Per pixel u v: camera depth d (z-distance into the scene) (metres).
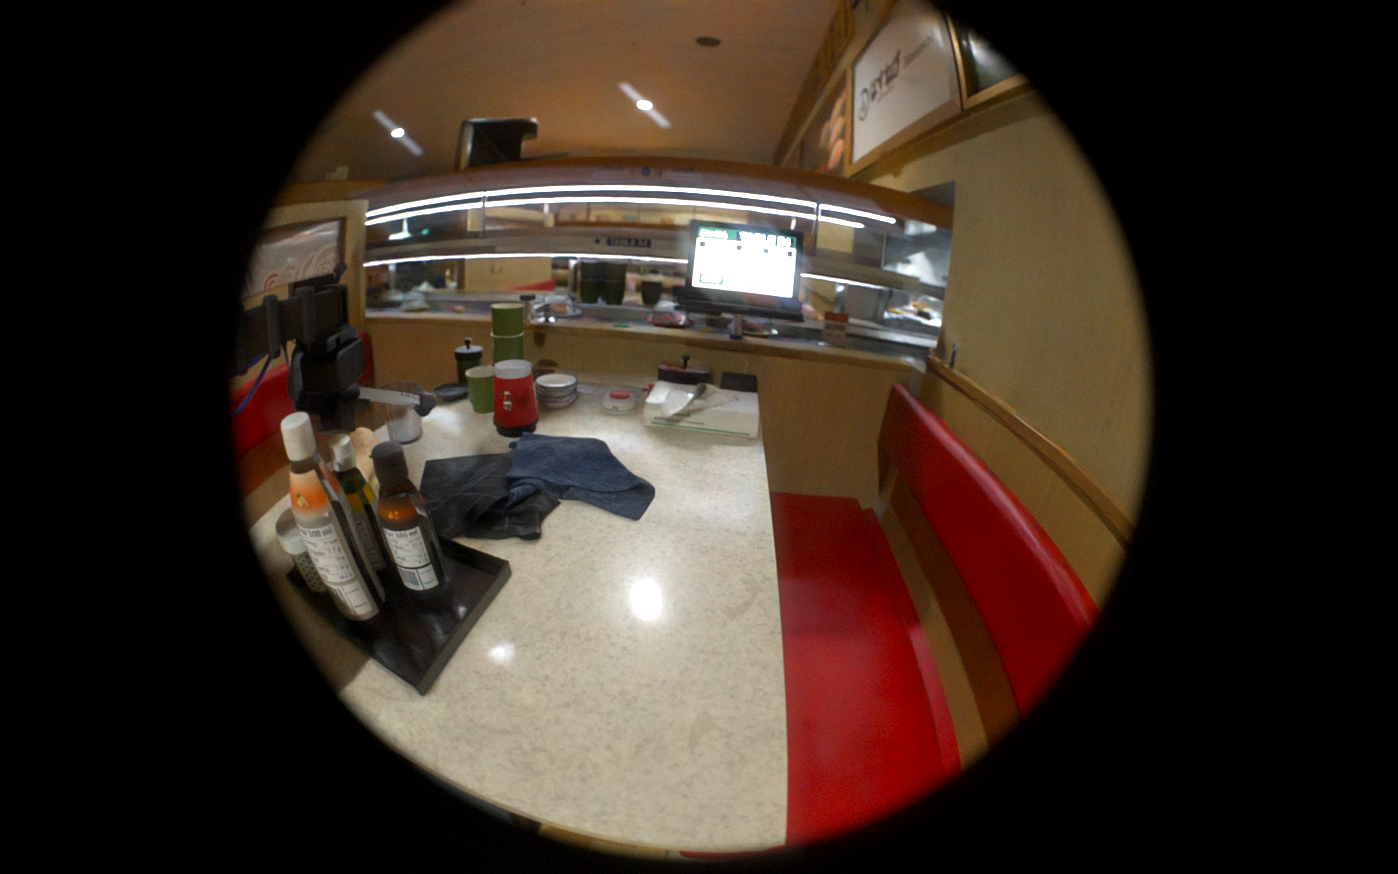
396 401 0.500
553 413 0.828
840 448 1.124
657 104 4.117
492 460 0.620
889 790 0.325
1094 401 0.360
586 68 2.972
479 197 1.533
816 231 1.046
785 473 1.164
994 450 0.597
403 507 0.301
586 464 0.617
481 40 2.002
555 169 1.043
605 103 4.070
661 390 0.854
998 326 0.632
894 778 0.347
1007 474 0.546
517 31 2.002
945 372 0.807
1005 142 0.517
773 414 1.110
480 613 0.339
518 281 2.330
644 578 0.433
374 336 1.153
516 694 0.266
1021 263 0.544
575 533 0.492
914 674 0.551
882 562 0.874
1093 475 0.339
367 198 1.092
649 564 0.456
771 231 0.892
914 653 0.604
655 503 0.574
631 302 1.447
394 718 0.191
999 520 0.483
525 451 0.618
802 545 0.933
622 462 0.673
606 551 0.469
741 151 6.208
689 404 0.772
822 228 2.333
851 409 1.084
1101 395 0.344
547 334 1.095
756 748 0.243
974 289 0.721
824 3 1.553
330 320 0.255
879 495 1.161
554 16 1.871
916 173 0.983
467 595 0.358
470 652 0.295
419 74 2.269
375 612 0.276
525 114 4.253
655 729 0.258
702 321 1.314
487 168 1.050
